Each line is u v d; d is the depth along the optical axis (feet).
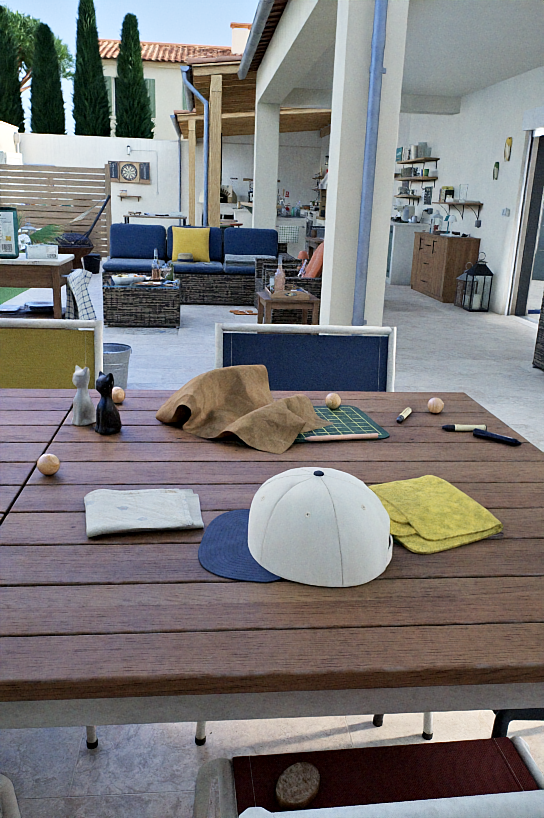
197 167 64.506
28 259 12.717
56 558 2.760
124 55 68.789
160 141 63.533
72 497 3.314
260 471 3.715
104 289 20.213
